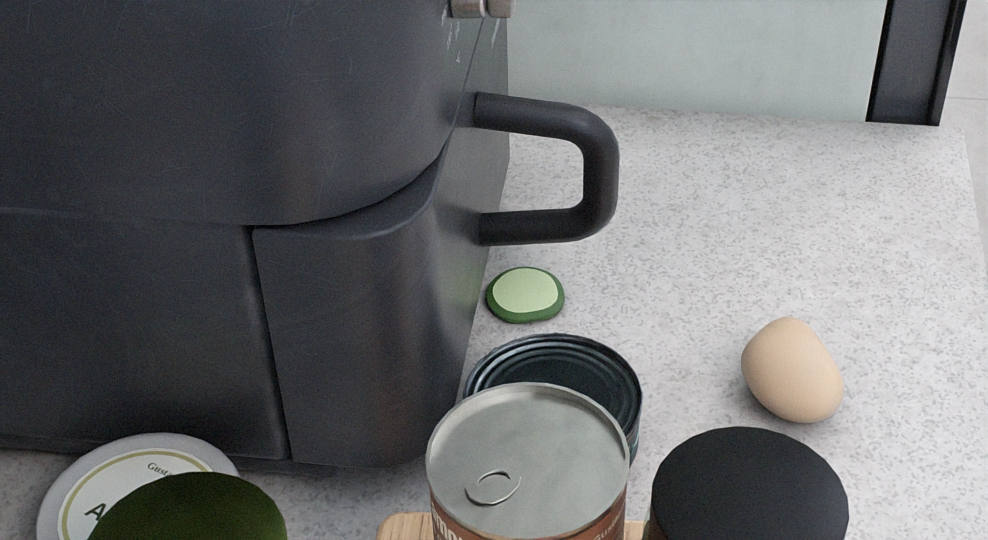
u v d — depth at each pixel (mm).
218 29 501
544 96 911
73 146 546
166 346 618
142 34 507
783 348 686
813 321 760
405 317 597
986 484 676
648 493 675
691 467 517
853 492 674
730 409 714
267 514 498
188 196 555
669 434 702
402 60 542
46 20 508
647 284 783
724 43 868
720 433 529
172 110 528
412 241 574
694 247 806
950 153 867
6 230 584
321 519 666
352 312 587
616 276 788
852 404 715
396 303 589
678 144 877
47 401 654
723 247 805
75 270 594
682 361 739
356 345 600
